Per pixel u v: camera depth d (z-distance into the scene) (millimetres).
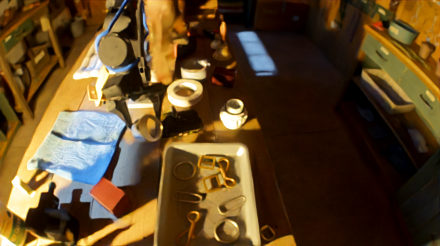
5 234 285
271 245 422
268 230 447
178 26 231
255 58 2561
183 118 651
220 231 439
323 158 1571
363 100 1928
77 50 2617
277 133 1734
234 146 573
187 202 483
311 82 2283
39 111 1756
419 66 1008
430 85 908
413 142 1168
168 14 187
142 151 582
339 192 1363
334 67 2572
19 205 410
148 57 935
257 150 606
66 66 2327
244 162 552
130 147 588
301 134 1738
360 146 1652
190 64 853
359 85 1600
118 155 566
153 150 587
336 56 2551
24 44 1954
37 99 1878
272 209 484
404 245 1028
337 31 2452
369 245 1074
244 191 509
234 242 422
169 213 461
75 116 649
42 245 356
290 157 1571
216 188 502
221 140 626
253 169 562
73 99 718
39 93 1948
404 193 1105
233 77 763
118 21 435
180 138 622
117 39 393
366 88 1579
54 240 368
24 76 1684
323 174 1469
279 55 2661
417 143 1139
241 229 444
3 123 1501
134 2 507
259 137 640
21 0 1685
